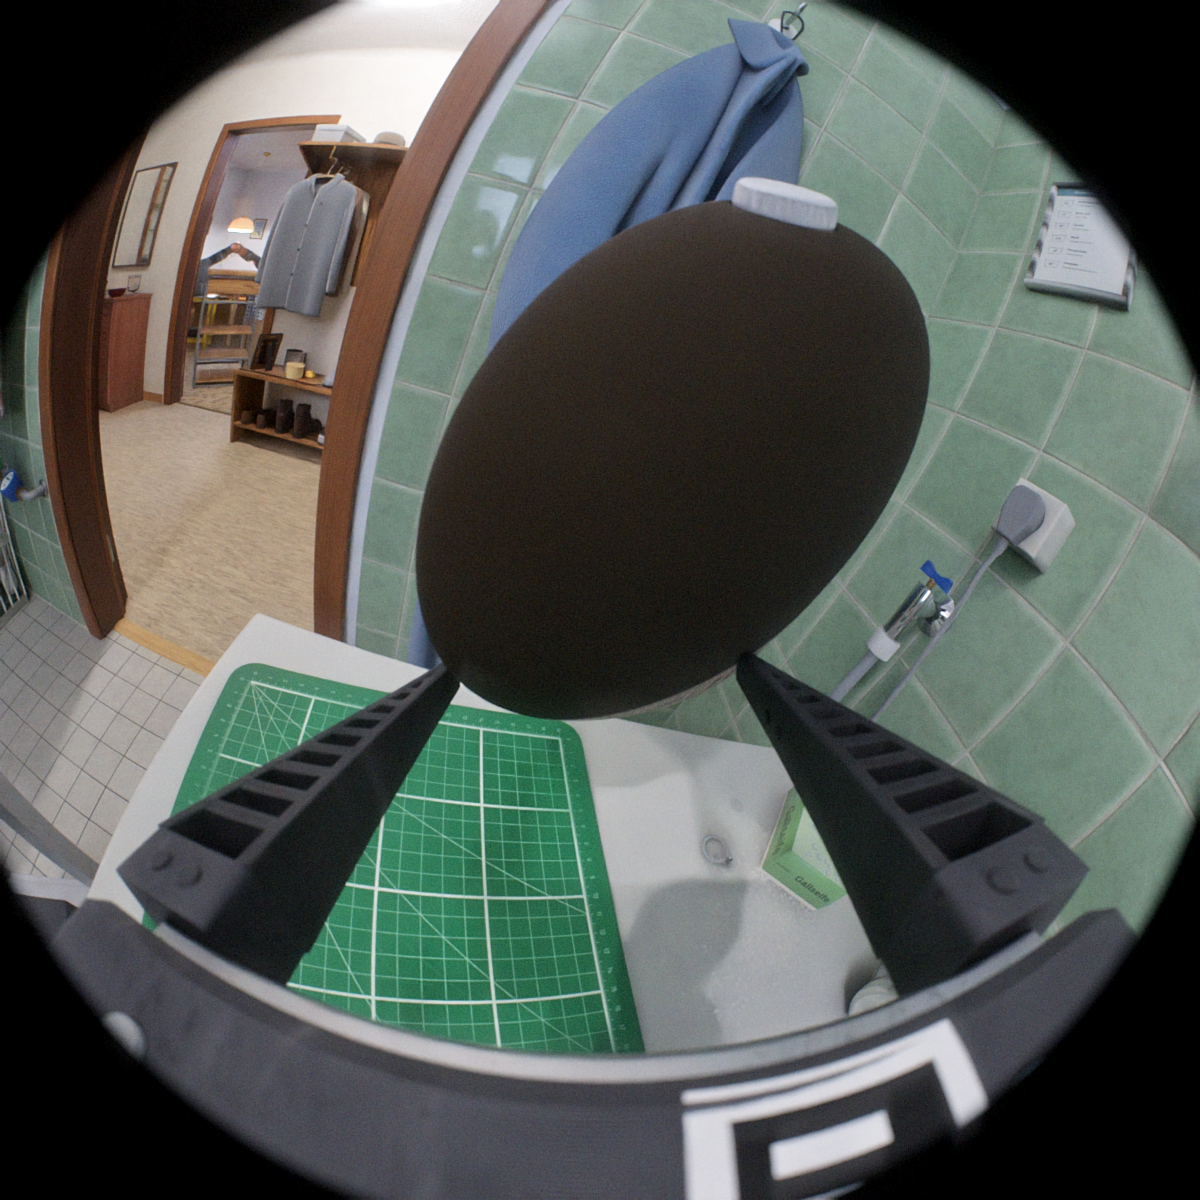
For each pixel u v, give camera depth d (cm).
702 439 5.4
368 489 60.0
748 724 67.3
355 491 59.3
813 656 58.0
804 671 58.9
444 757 21.4
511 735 24.5
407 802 18.4
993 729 28.7
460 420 6.3
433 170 33.3
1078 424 22.4
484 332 47.8
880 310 5.0
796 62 17.7
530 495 5.9
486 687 9.8
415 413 53.4
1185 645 10.3
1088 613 21.2
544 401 5.4
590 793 23.3
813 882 20.5
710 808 25.9
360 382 49.1
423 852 16.7
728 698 75.1
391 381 51.0
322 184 119.8
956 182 28.6
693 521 6.2
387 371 50.1
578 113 30.2
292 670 21.3
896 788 5.1
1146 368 12.2
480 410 5.9
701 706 82.7
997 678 29.9
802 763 7.6
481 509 6.2
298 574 137.3
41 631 58.3
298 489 178.4
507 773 22.2
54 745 45.4
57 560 57.1
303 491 178.9
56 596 63.4
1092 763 17.2
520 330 5.7
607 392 5.2
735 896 20.7
